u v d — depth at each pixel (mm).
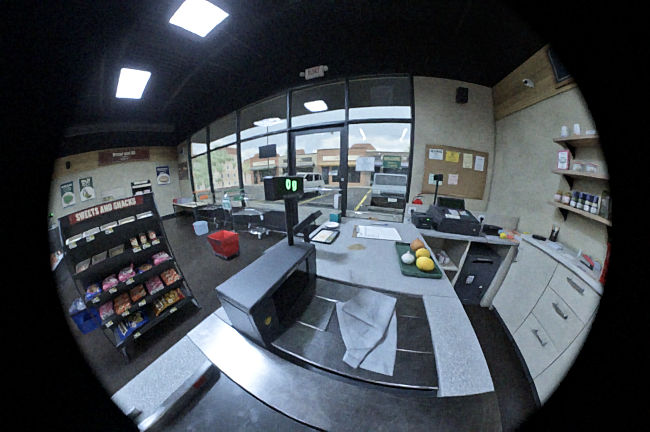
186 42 1059
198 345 217
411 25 1172
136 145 2585
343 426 118
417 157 1899
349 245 763
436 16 880
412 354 237
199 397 115
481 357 175
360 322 328
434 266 507
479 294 1021
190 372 153
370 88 2333
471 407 89
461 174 1722
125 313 436
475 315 977
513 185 1131
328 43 1704
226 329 280
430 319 316
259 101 2477
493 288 968
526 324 475
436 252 1403
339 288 460
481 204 1715
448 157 1728
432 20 993
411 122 1787
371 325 315
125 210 621
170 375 125
